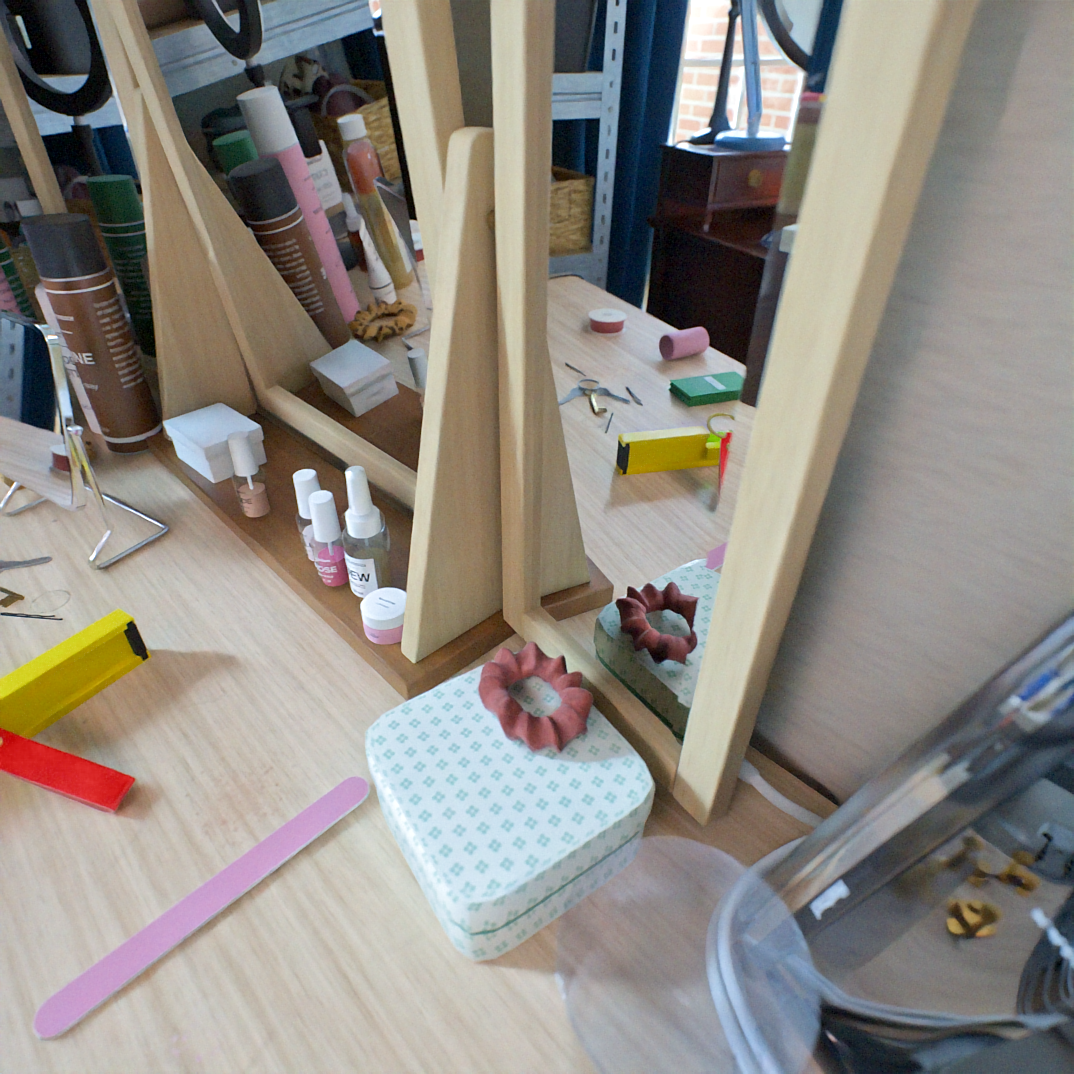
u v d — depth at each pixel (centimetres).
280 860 37.0
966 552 31.5
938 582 33.1
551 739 35.1
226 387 73.3
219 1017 31.5
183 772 41.9
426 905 35.6
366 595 49.9
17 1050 30.5
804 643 40.5
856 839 24.7
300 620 52.8
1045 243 25.0
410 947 34.0
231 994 32.3
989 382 28.1
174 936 34.0
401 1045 30.7
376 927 34.7
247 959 33.5
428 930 34.6
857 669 38.5
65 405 51.5
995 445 28.9
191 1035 31.0
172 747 43.4
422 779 34.8
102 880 36.6
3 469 59.8
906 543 33.5
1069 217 24.2
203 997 32.2
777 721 44.7
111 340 66.7
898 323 29.7
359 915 35.2
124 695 46.7
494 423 41.6
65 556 59.1
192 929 34.2
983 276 26.8
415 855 33.4
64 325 64.9
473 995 32.3
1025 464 28.3
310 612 53.5
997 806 20.6
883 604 35.7
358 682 47.8
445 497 41.5
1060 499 27.9
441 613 46.1
